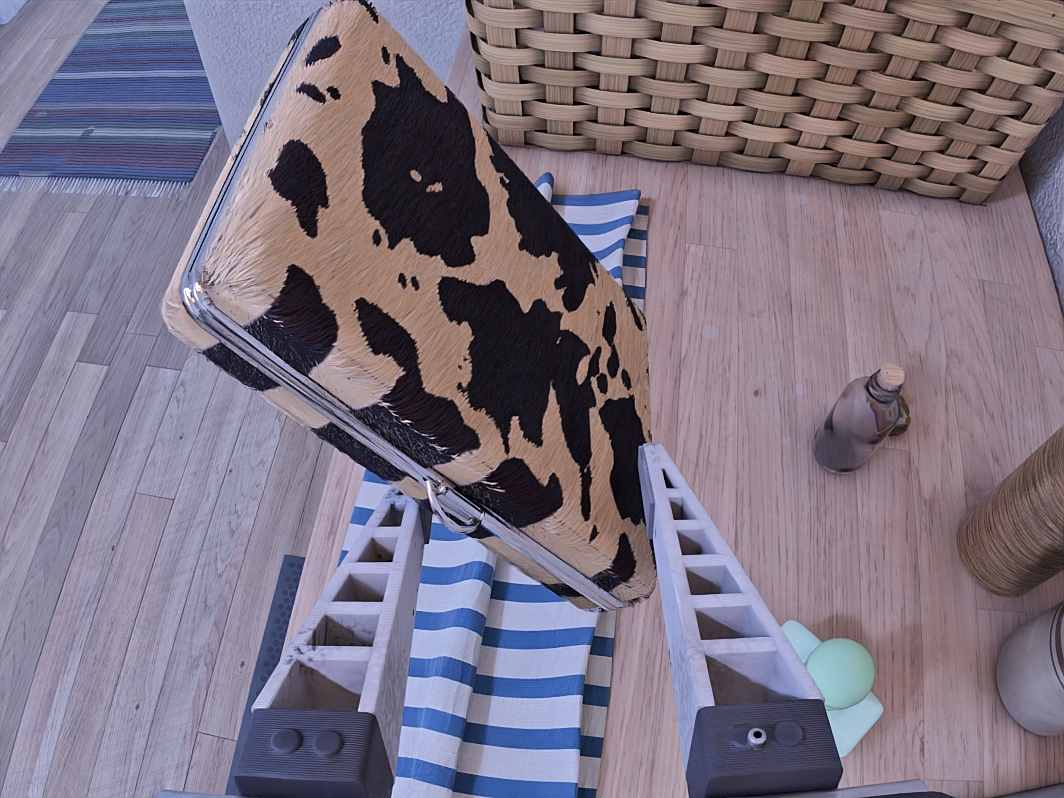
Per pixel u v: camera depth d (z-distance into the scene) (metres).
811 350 0.594
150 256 1.767
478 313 0.157
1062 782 0.435
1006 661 0.460
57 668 1.305
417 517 0.163
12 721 1.251
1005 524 0.459
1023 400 0.576
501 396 0.155
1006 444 0.557
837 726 0.390
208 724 1.272
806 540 0.520
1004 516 0.460
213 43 1.091
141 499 1.472
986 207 0.678
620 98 0.621
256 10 1.036
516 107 0.645
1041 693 0.420
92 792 1.202
